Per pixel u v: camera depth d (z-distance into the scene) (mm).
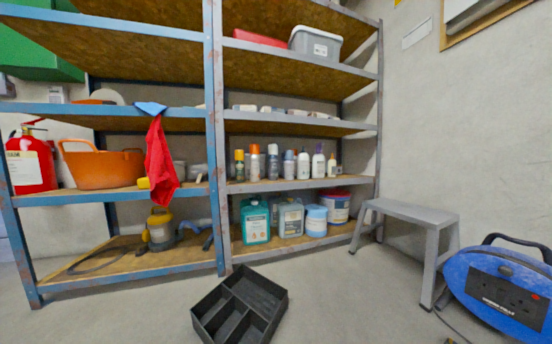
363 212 814
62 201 491
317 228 893
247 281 680
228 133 1054
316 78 921
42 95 723
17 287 583
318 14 786
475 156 545
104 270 590
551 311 298
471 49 528
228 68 802
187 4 710
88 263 629
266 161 1170
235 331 410
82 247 857
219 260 695
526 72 414
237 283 668
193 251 759
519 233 444
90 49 586
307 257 860
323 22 837
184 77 864
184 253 738
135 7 700
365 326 459
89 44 560
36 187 661
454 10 503
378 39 876
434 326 438
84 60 647
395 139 879
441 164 659
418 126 747
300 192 1290
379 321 471
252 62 759
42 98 725
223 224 683
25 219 755
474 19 494
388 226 946
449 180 631
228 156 1075
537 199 410
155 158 527
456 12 499
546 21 370
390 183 927
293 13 782
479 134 530
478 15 478
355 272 714
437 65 641
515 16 421
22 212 748
